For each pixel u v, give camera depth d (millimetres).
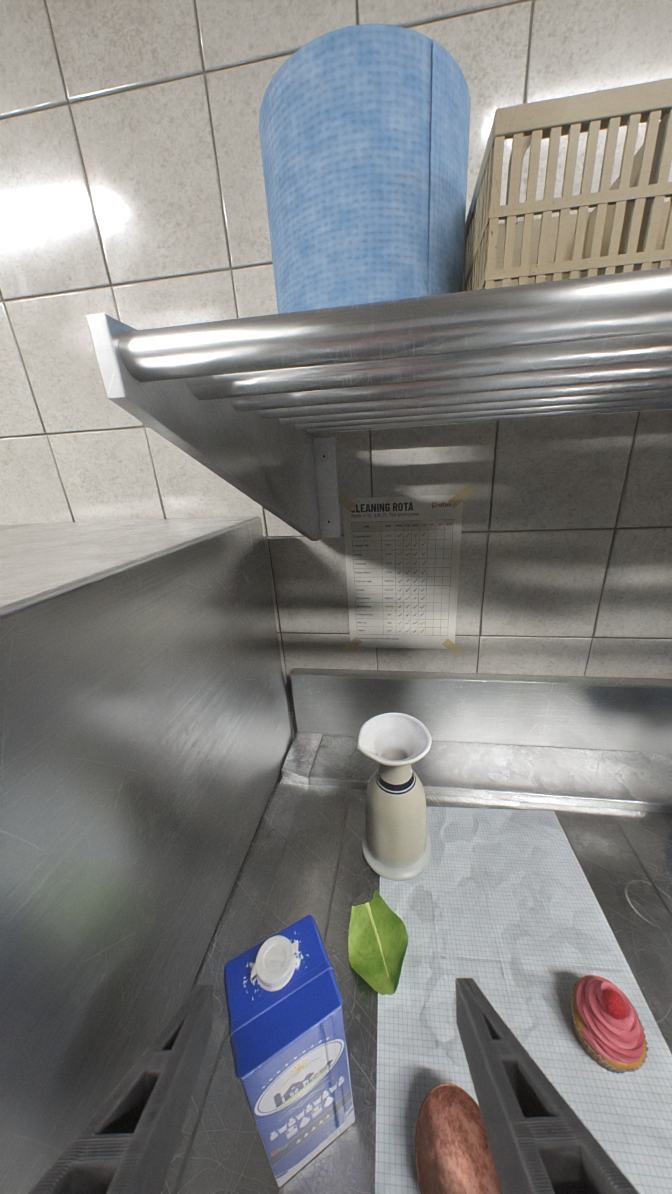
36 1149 248
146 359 201
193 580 428
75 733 276
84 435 667
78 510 723
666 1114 332
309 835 603
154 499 693
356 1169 314
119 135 506
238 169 501
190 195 519
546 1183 51
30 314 605
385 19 434
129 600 329
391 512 640
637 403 451
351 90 255
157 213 532
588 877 522
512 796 641
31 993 244
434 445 593
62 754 265
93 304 586
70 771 272
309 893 520
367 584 695
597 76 427
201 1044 76
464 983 83
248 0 443
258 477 388
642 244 255
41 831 250
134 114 496
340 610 725
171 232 538
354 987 424
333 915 493
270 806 658
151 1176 56
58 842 263
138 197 528
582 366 237
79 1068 280
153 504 697
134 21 463
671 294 161
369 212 278
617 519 599
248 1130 336
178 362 201
